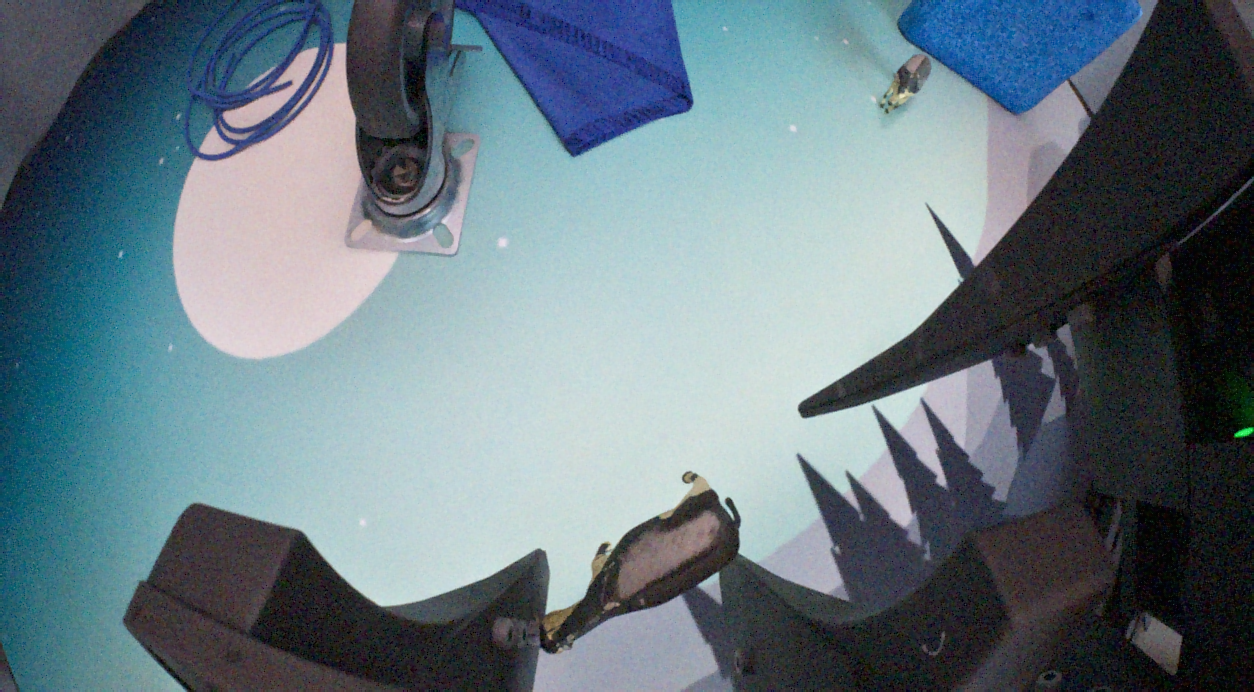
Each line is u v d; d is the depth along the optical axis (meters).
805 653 0.072
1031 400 0.278
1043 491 0.267
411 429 0.202
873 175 0.281
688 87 0.256
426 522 0.196
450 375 0.210
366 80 0.142
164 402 0.172
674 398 0.228
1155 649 0.523
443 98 0.201
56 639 0.100
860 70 0.302
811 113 0.281
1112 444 0.074
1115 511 0.236
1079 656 0.061
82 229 0.166
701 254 0.245
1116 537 0.236
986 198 0.306
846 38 0.307
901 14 0.336
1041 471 0.270
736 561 0.126
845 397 0.100
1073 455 0.282
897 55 0.318
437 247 0.217
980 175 0.311
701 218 0.249
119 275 0.173
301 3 0.232
